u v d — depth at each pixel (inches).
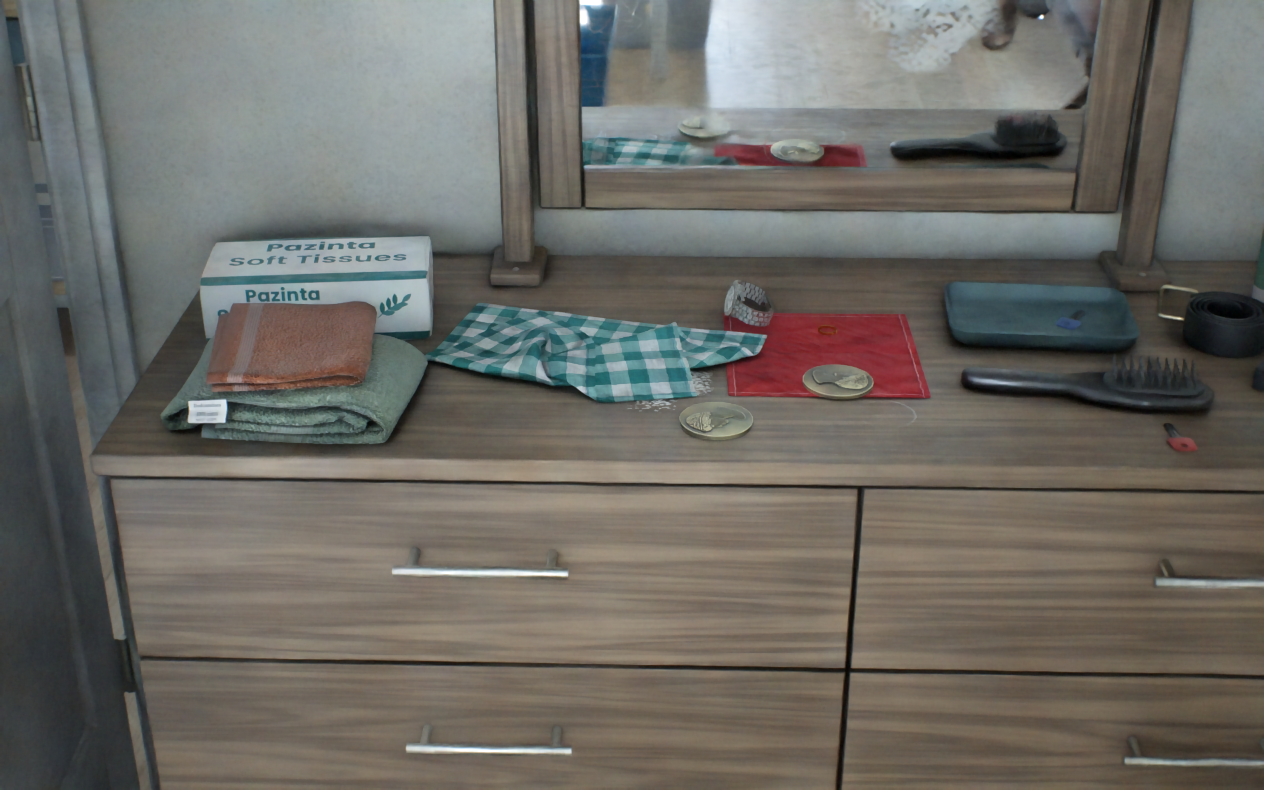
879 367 63.07
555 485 57.61
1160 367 59.66
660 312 67.91
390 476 57.19
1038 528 57.74
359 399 57.47
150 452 57.29
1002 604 59.25
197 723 62.98
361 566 59.42
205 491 58.18
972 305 68.04
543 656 60.99
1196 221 72.87
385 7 69.69
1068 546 58.04
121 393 78.08
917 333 65.94
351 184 73.40
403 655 61.18
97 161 72.59
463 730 62.71
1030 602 59.17
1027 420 59.17
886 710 61.61
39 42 70.59
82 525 79.63
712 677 61.17
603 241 74.25
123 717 86.16
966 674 60.79
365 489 57.92
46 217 144.75
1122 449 57.19
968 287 68.53
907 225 73.42
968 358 63.83
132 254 75.32
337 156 72.82
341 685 61.92
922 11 66.46
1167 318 67.08
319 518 58.54
